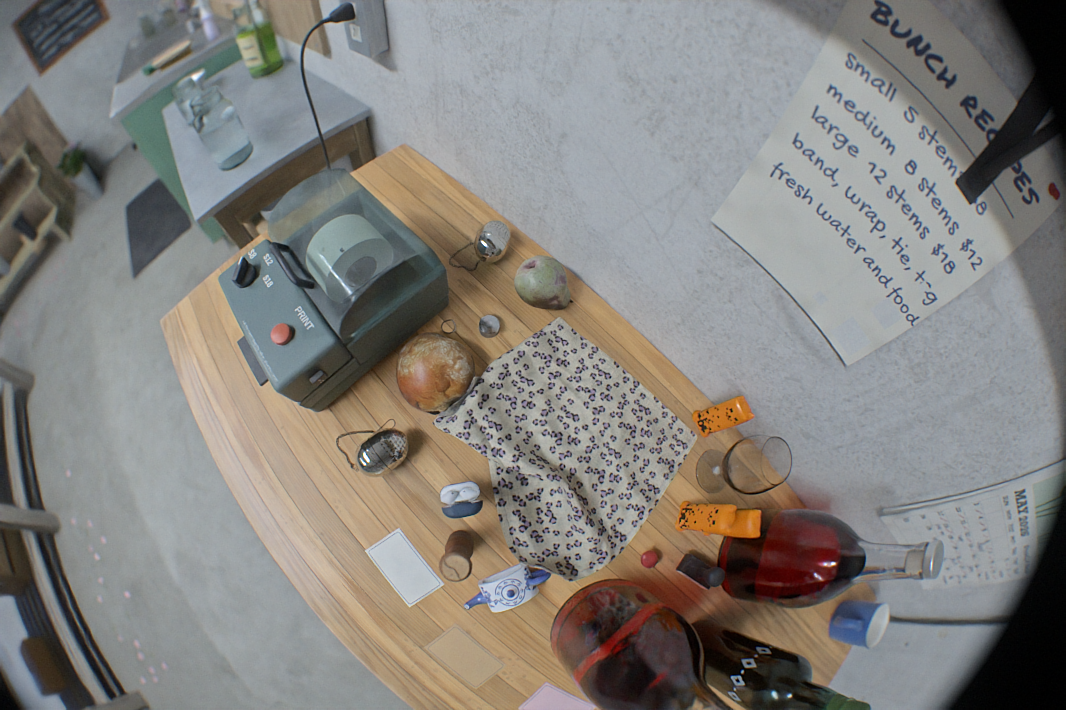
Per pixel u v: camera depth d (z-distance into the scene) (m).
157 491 0.986
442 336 0.449
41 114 1.087
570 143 0.383
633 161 0.334
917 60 0.066
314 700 0.703
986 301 0.084
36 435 0.944
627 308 0.501
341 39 0.568
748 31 0.160
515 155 0.471
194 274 1.436
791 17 0.126
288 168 0.668
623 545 0.377
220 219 0.614
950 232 0.100
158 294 1.382
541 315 0.515
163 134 0.880
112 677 0.465
